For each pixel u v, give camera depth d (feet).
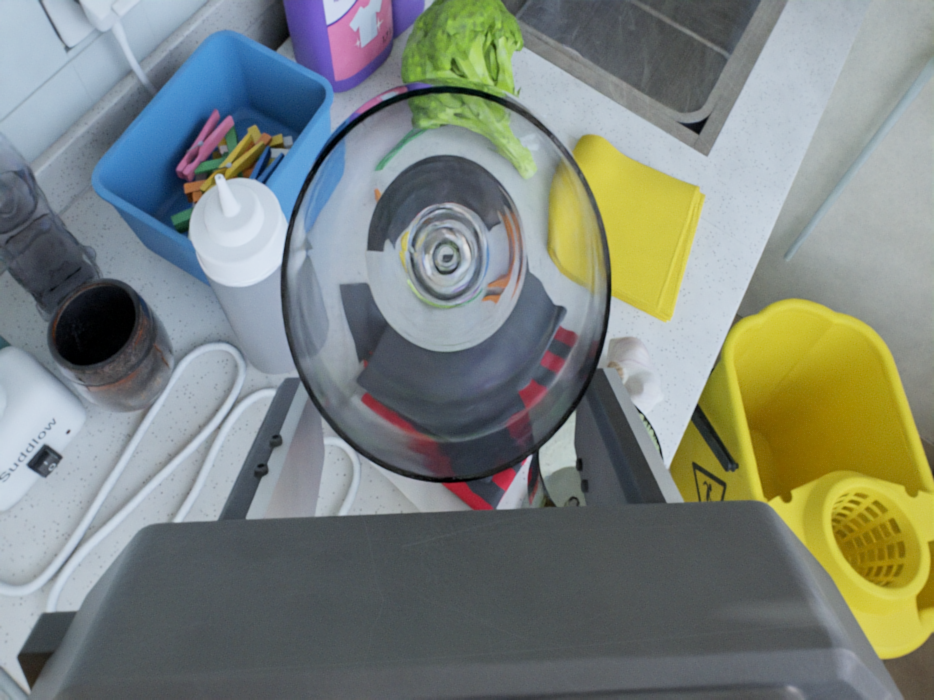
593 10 3.615
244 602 0.263
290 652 0.245
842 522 3.706
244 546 0.286
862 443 4.090
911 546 3.364
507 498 1.852
